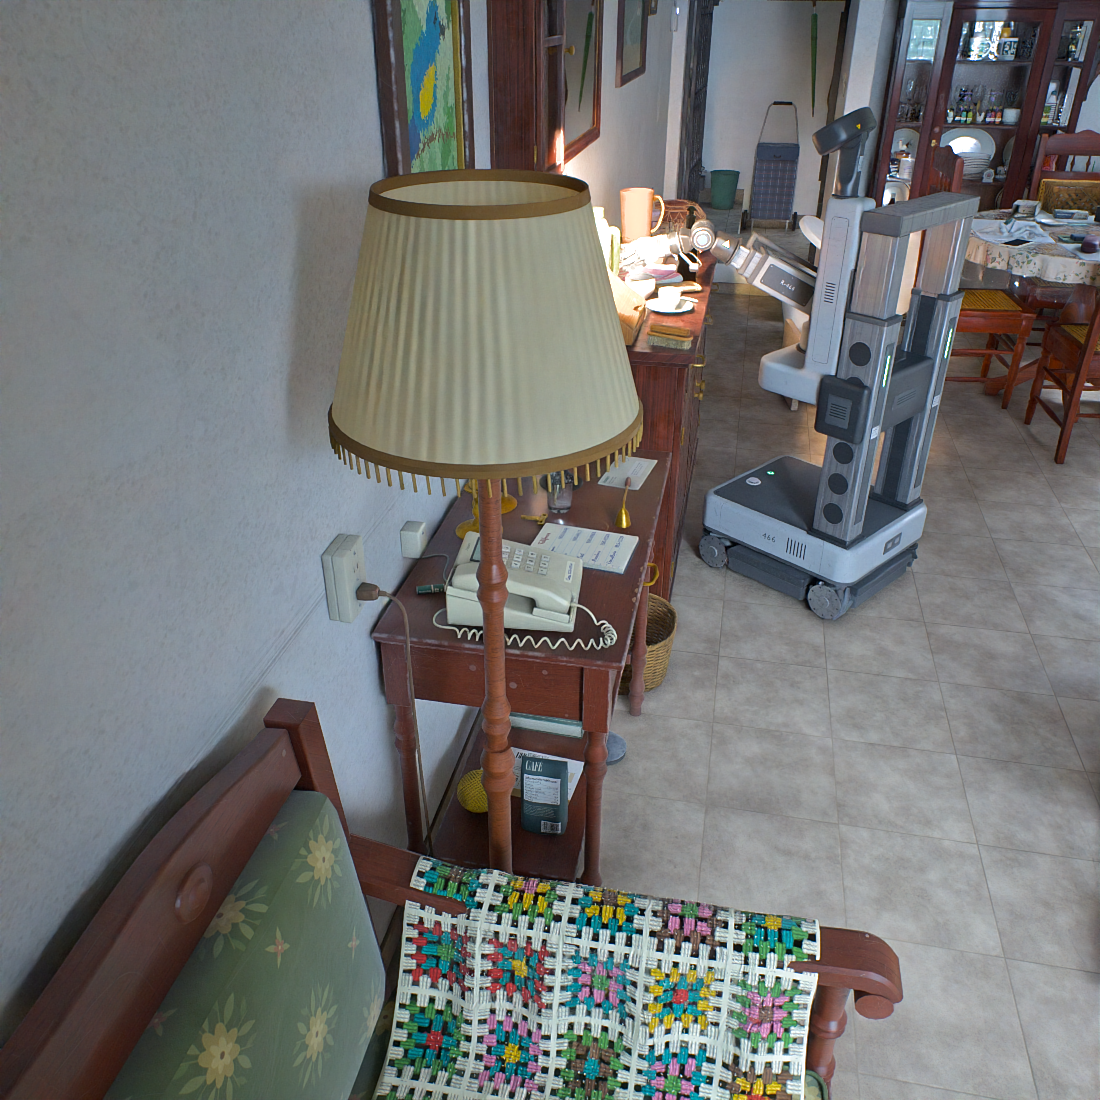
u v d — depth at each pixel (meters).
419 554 1.727
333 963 1.107
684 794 2.306
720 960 1.174
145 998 0.882
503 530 1.890
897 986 1.157
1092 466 3.933
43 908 0.862
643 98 4.524
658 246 2.760
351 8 1.298
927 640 2.863
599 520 1.927
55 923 0.881
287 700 1.185
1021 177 5.149
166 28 0.906
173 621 1.023
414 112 1.538
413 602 1.664
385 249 0.975
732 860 2.130
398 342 0.983
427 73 1.579
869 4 4.824
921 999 1.835
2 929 0.813
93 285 0.842
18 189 0.745
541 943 1.215
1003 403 4.470
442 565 1.773
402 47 1.407
